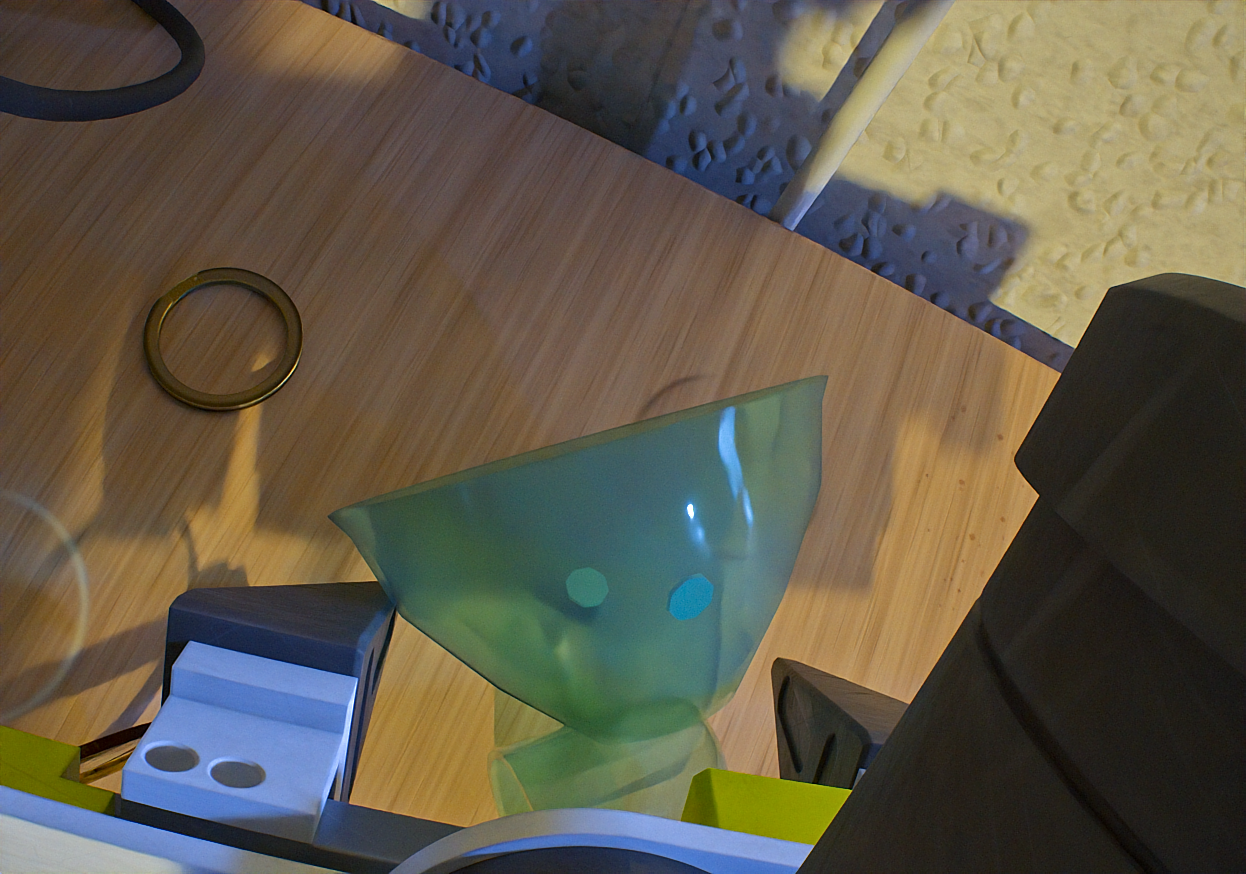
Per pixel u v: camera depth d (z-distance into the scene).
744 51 0.267
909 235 0.293
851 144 0.258
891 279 0.308
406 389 0.244
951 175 0.272
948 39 0.242
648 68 0.282
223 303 0.243
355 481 0.233
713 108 0.285
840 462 0.260
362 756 0.212
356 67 0.276
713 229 0.278
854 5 0.244
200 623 0.155
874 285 0.282
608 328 0.261
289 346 0.239
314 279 0.250
